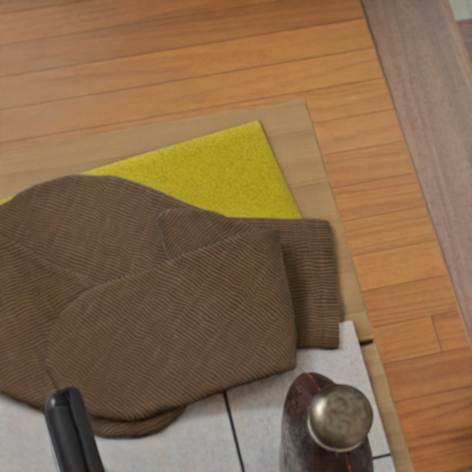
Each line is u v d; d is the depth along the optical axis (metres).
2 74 1.844
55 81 1.845
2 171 0.800
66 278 0.763
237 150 0.815
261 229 0.781
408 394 1.687
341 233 0.798
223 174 0.807
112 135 0.816
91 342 0.747
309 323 0.765
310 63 1.886
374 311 1.732
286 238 0.787
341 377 0.756
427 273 1.760
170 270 0.759
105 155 0.810
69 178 0.795
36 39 1.872
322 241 0.789
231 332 0.746
